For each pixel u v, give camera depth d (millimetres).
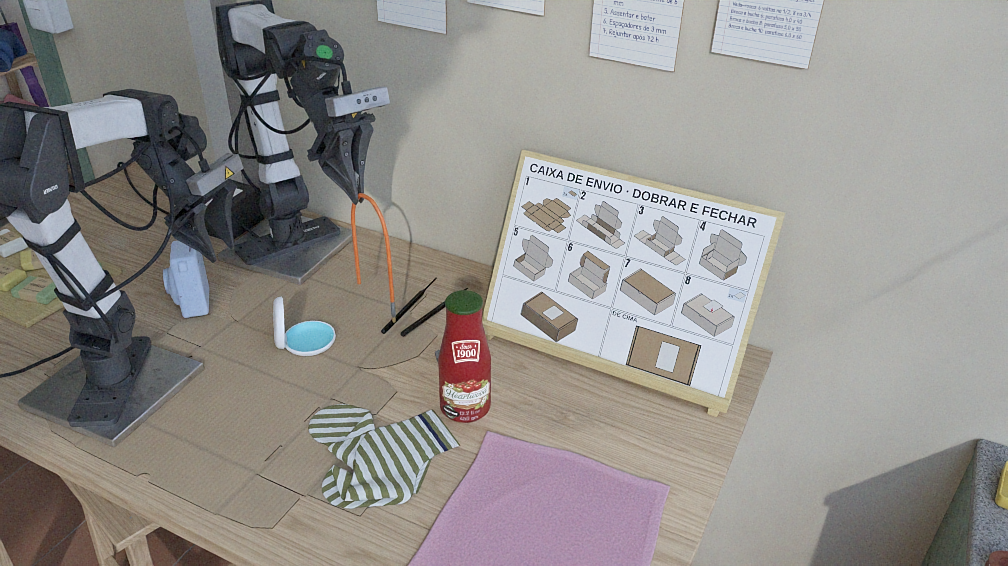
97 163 2106
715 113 1301
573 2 1315
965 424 1375
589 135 1422
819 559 1670
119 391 1311
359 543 1120
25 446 1253
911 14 1110
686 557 1110
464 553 1105
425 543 1115
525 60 1406
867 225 1281
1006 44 1078
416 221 1707
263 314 1517
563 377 1395
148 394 1321
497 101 1472
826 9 1154
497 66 1436
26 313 1494
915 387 1382
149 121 1252
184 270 1438
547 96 1421
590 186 1389
